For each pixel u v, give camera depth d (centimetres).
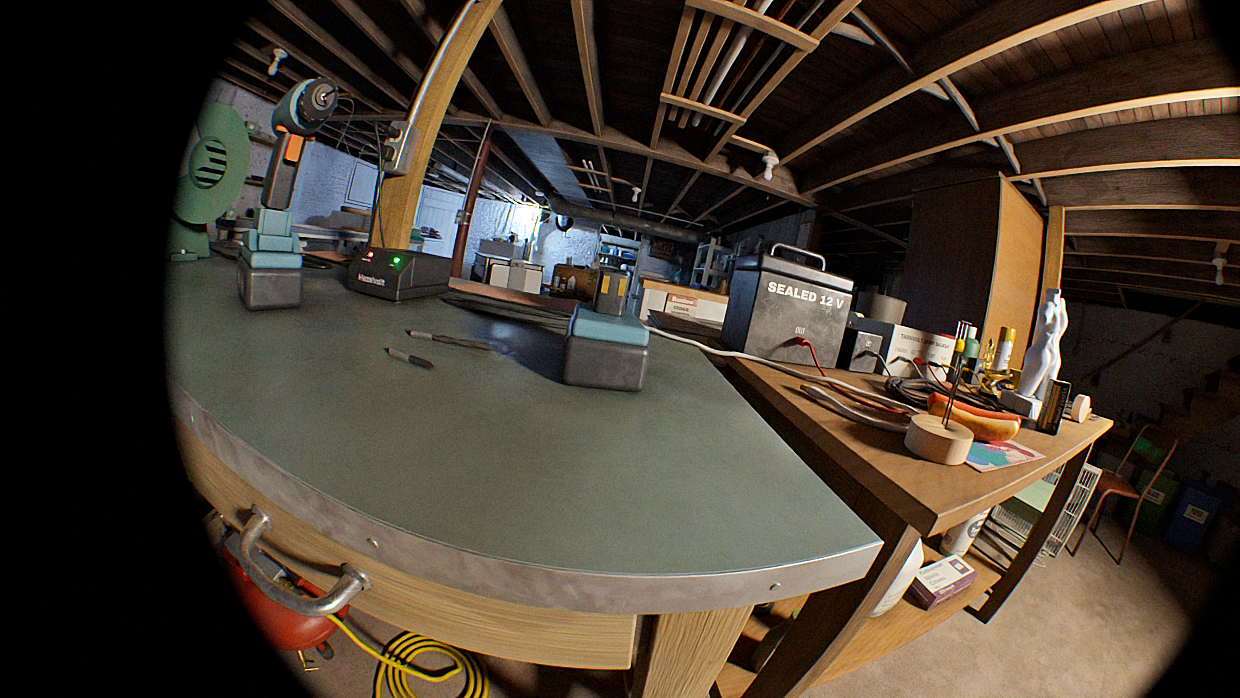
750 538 12.3
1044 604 59.1
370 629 21.7
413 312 28.8
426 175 373.7
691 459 18.4
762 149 187.6
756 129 191.0
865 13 76.8
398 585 7.4
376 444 8.9
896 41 85.0
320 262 31.5
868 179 221.9
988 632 56.1
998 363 93.3
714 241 430.6
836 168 200.2
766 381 41.5
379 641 20.8
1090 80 46.1
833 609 23.5
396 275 28.4
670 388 30.6
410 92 128.6
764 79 116.8
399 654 21.7
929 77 79.5
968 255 121.1
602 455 16.3
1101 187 87.8
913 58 84.6
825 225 350.0
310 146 138.9
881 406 39.4
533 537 9.0
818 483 18.1
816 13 70.2
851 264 373.9
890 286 491.1
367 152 220.8
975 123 94.5
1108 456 122.7
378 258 28.3
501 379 21.4
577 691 37.0
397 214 42.8
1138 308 169.6
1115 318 197.1
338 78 74.6
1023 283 119.3
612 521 11.4
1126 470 104.3
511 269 167.5
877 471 20.8
